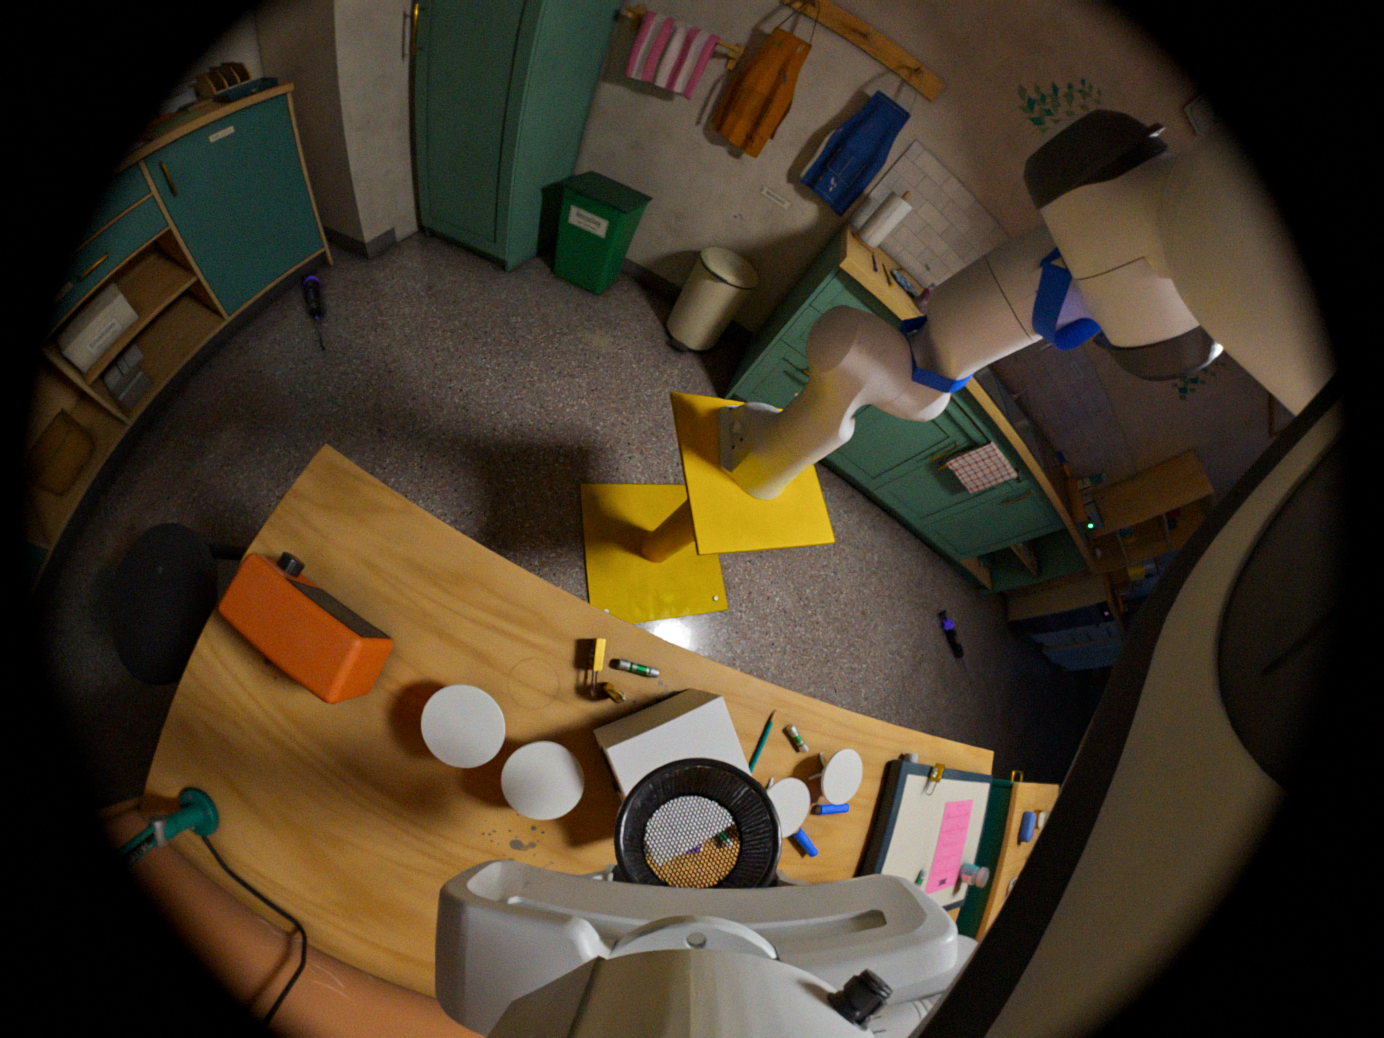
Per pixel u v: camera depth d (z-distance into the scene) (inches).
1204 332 3.29
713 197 51.63
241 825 5.62
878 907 3.15
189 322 23.23
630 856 5.88
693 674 17.72
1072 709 106.00
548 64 26.82
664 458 57.41
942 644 71.71
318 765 8.87
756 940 2.55
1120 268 4.44
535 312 57.44
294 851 6.53
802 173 41.75
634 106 39.85
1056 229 5.66
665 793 8.46
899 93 27.18
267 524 10.99
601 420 55.13
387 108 26.76
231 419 28.79
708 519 24.66
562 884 4.05
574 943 2.34
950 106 25.49
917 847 17.28
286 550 11.20
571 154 47.76
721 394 68.19
